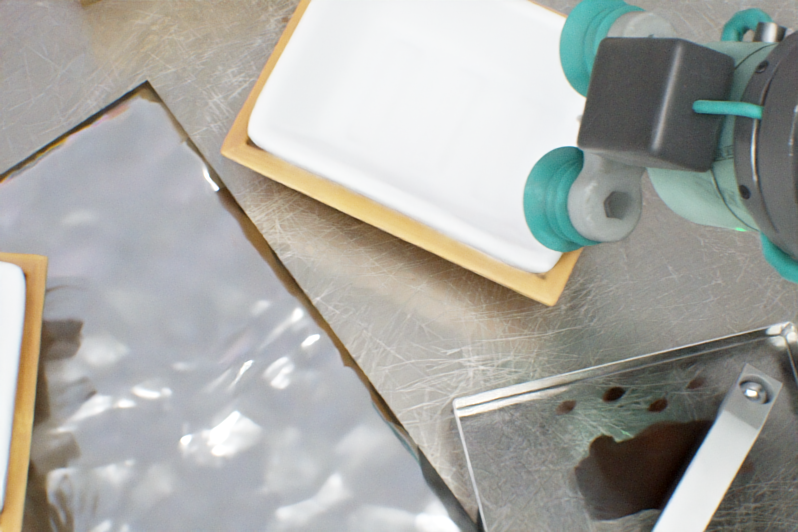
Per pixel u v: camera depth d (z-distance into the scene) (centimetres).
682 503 62.0
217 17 72.8
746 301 70.0
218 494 67.5
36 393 68.4
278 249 70.2
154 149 71.2
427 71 69.9
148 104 71.7
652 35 59.7
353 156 68.3
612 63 53.5
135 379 68.7
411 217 66.7
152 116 71.6
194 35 72.6
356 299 69.7
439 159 68.7
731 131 52.2
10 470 63.9
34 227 70.2
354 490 67.6
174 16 72.8
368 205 66.8
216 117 71.6
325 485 67.7
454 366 69.0
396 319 69.5
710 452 62.5
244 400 68.5
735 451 62.5
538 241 61.5
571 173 60.2
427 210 65.5
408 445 68.1
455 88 69.4
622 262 70.3
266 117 66.5
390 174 68.1
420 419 68.5
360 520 67.3
